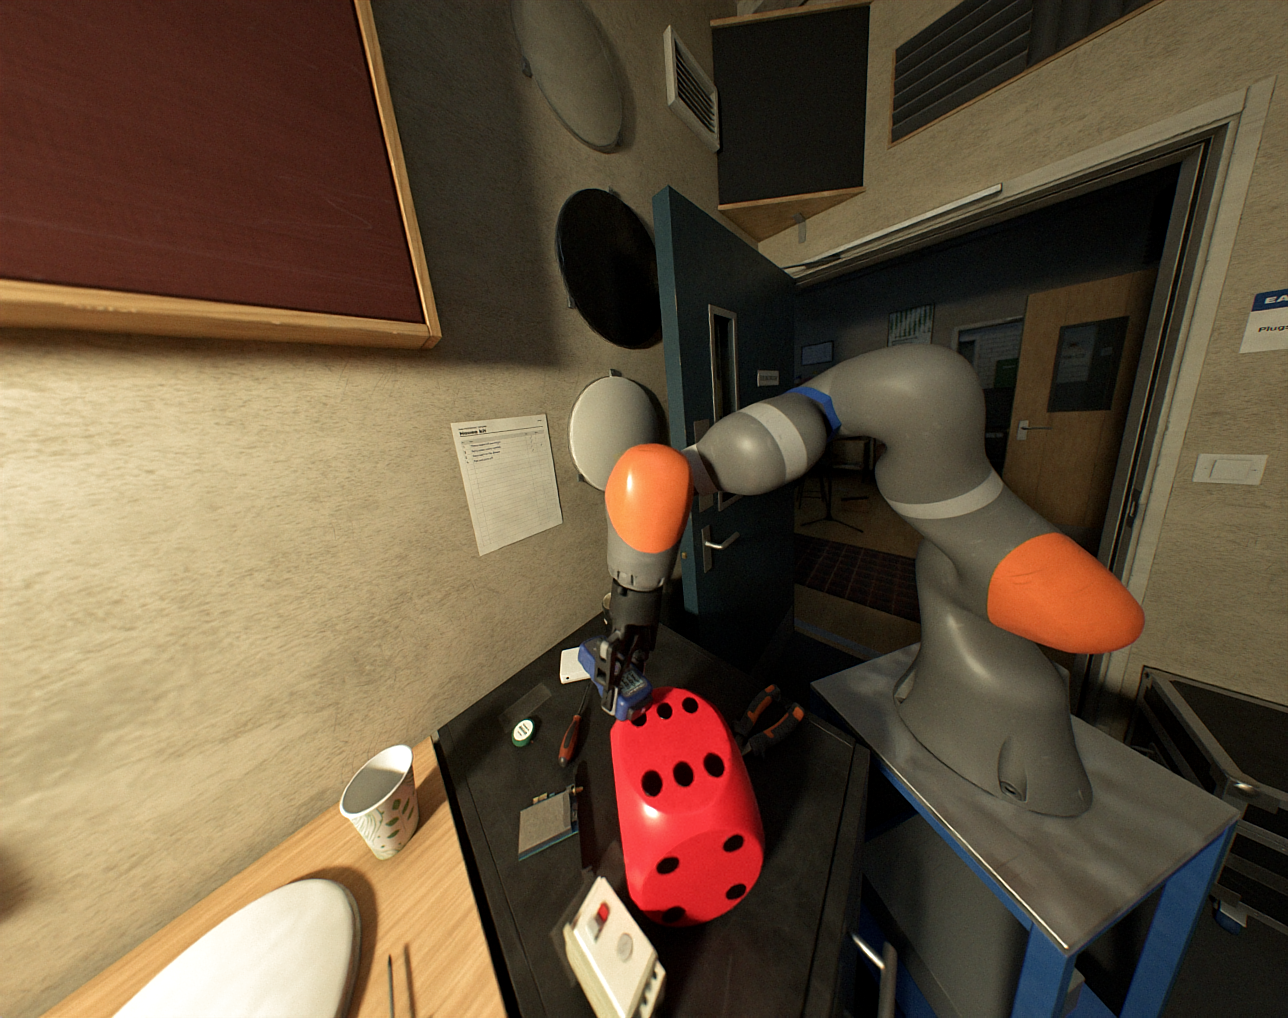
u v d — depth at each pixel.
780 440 0.378
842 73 1.107
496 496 0.635
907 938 0.631
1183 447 0.830
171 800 0.372
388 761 0.439
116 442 0.333
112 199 0.276
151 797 0.362
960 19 0.932
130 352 0.335
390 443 0.504
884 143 1.113
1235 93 0.695
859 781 0.429
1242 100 0.691
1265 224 0.706
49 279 0.259
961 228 1.070
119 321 0.300
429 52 0.510
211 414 0.376
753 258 1.073
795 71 1.109
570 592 0.791
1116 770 0.497
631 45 0.827
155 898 0.368
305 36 0.353
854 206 1.207
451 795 0.608
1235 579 0.816
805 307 4.786
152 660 0.357
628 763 0.349
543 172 0.668
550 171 0.679
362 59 0.388
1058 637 0.407
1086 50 0.813
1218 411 0.787
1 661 0.297
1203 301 0.766
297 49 0.349
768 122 1.141
